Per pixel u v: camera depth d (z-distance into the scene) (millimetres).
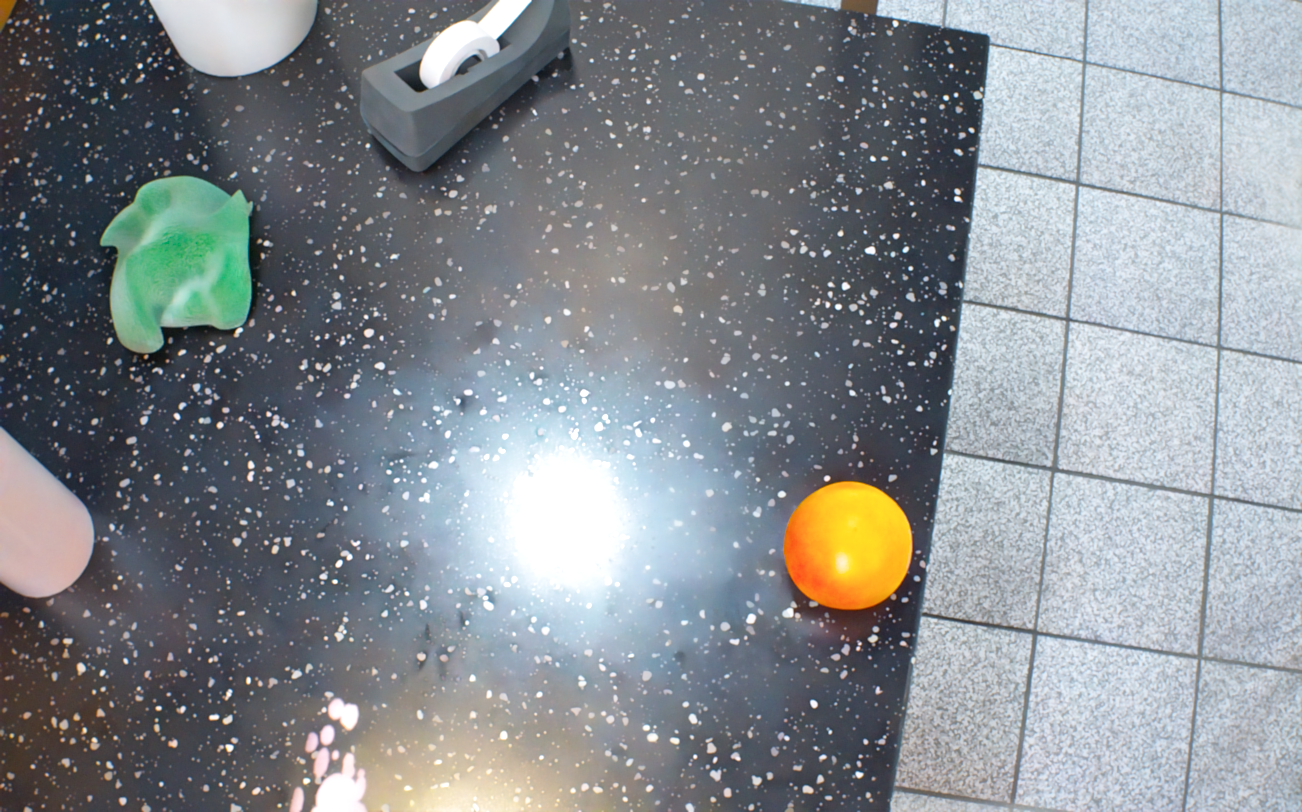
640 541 893
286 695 857
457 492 907
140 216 951
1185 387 1771
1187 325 1805
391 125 965
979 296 1826
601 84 1026
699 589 880
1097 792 1575
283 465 916
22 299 969
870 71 1027
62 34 1062
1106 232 1861
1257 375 1776
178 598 882
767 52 1035
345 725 849
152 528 900
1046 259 1846
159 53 1050
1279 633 1641
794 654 863
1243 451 1735
